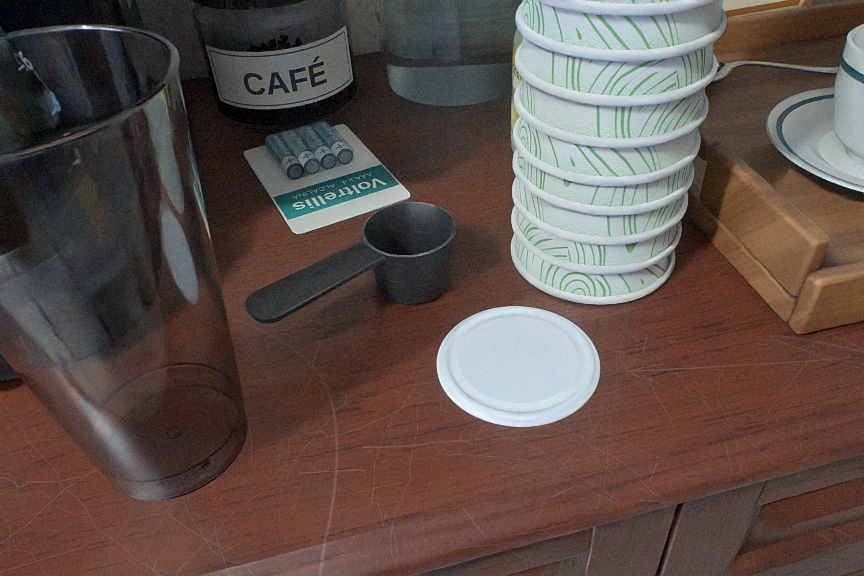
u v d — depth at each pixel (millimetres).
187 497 252
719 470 255
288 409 281
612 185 277
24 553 239
